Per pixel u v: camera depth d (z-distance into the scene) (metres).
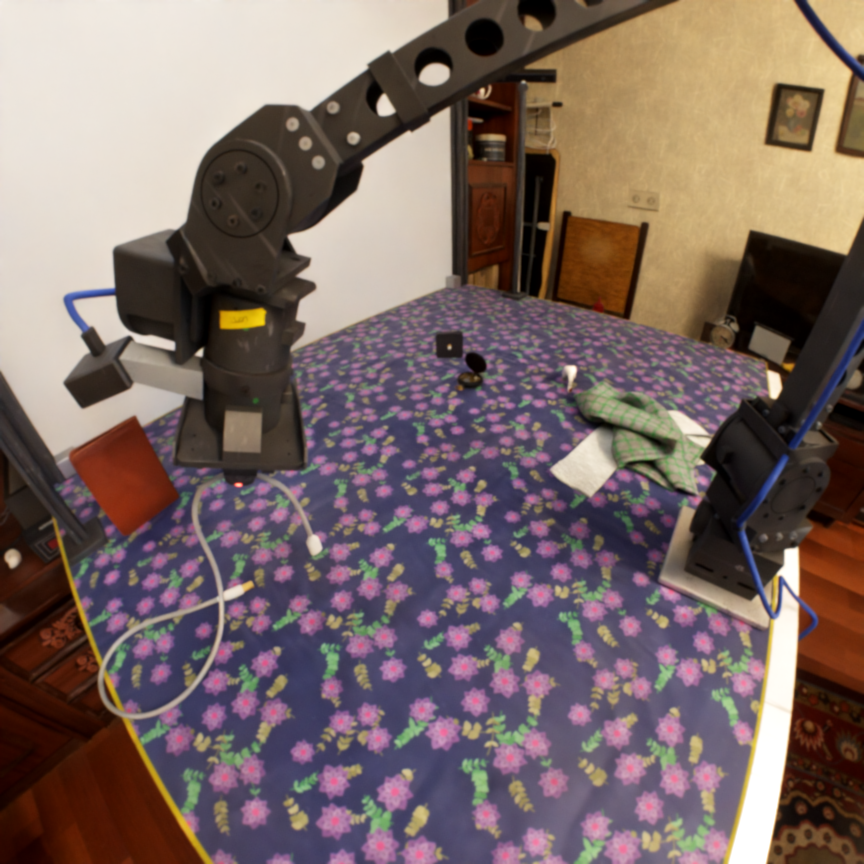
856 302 0.187
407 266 1.082
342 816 0.218
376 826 0.214
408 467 0.541
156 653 0.313
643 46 1.153
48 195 0.388
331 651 0.331
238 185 0.155
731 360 0.816
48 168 0.372
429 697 0.297
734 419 0.305
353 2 0.595
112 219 0.477
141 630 0.331
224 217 0.164
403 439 0.593
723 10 0.905
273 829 0.206
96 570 0.386
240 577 0.394
